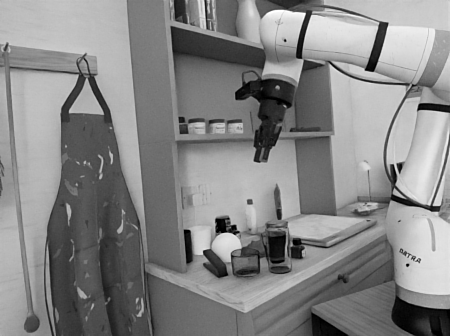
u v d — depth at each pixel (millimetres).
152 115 1043
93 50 1033
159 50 987
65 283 923
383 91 2057
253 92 858
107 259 1016
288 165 1707
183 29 1019
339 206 2048
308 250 1119
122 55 1099
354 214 1823
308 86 1665
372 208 1755
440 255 661
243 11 1320
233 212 1422
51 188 935
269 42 786
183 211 1243
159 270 1043
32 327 817
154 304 1103
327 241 1136
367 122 2147
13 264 859
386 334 697
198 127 1116
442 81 675
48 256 921
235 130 1244
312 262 998
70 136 918
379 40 691
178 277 966
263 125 896
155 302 1096
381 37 690
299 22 747
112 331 1020
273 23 763
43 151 924
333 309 836
